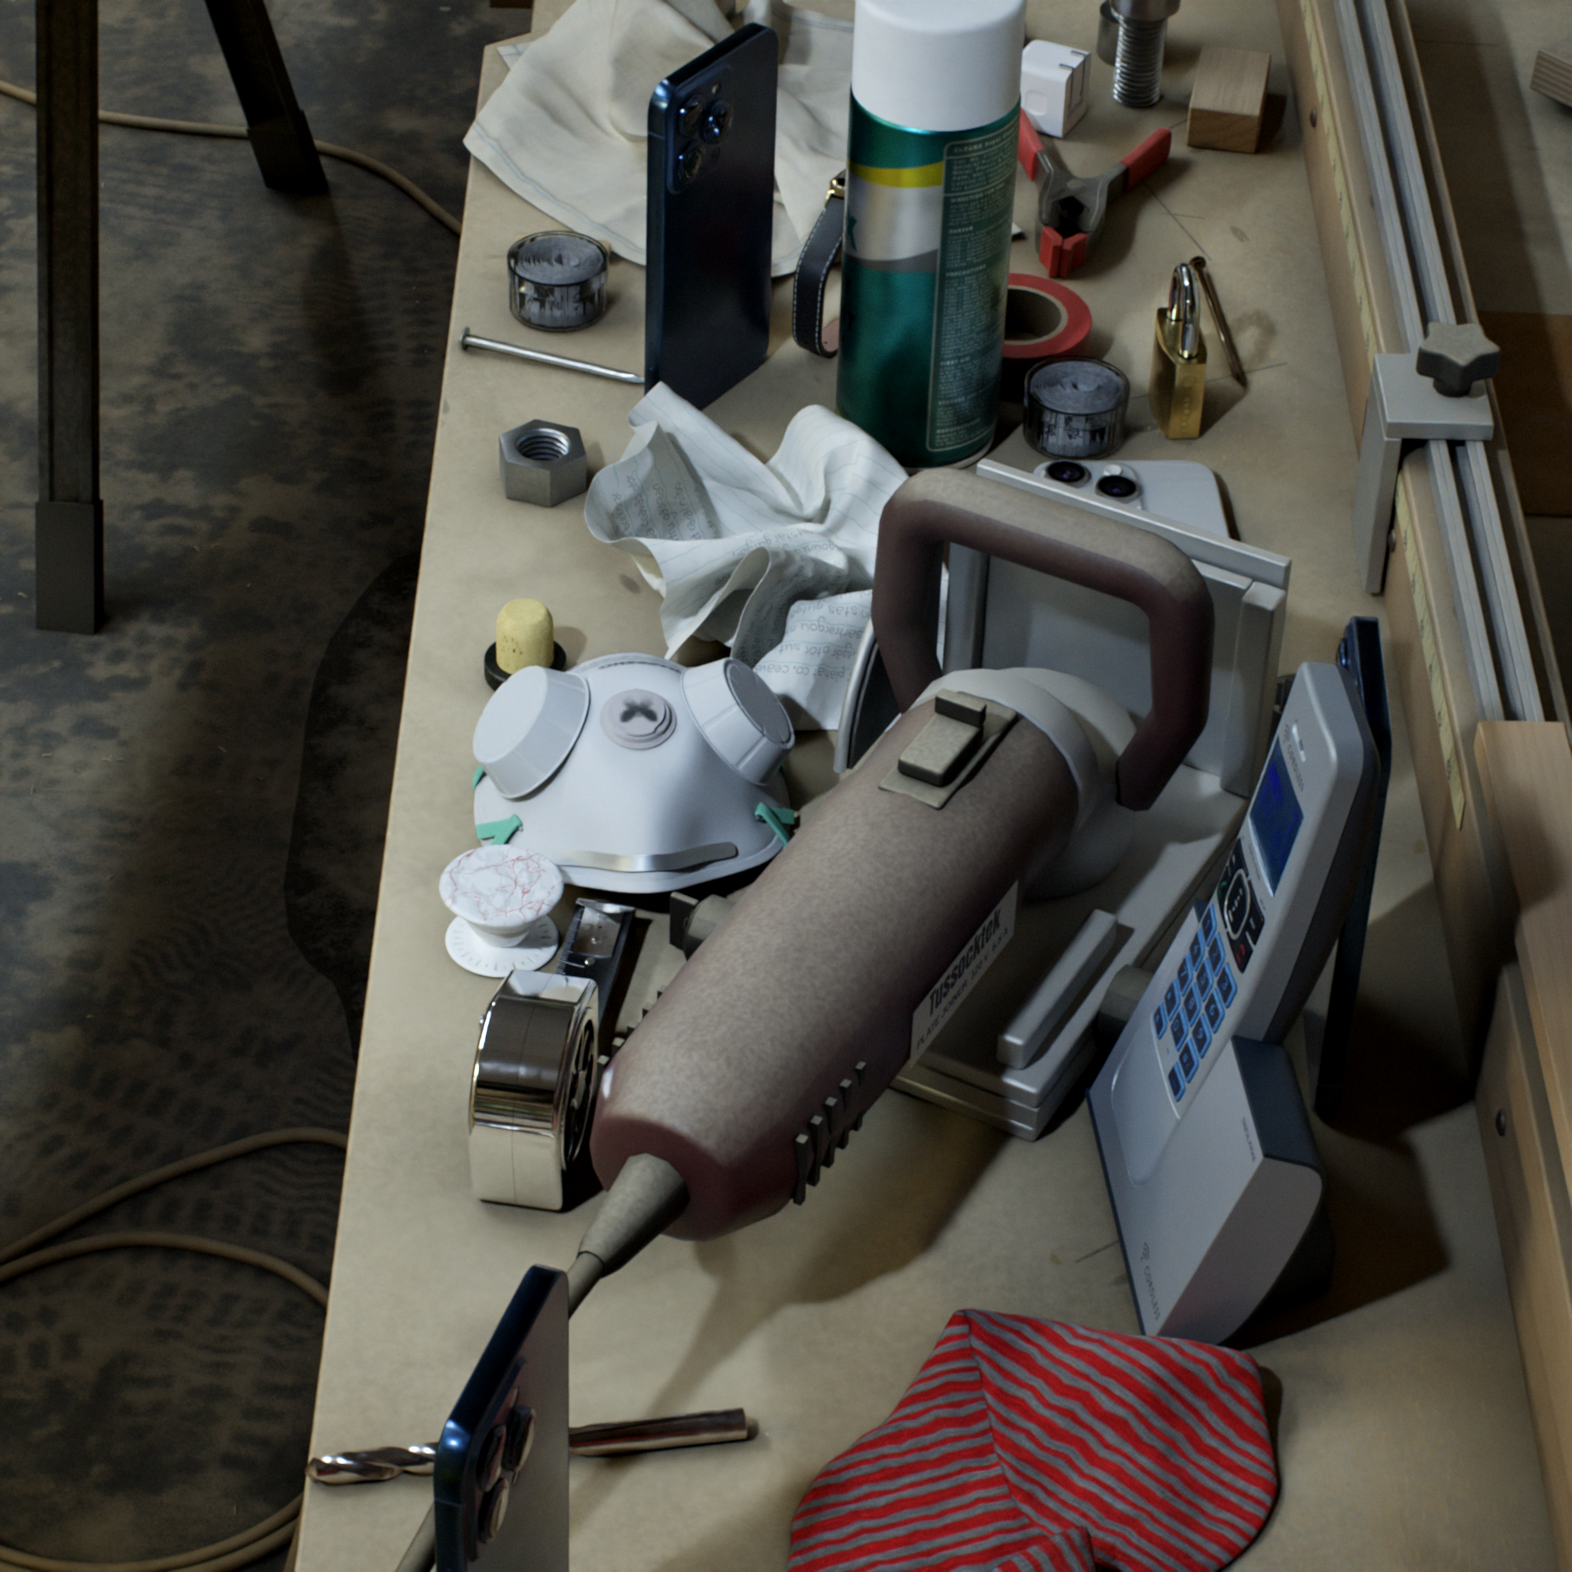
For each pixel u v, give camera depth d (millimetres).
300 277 3326
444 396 1608
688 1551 1162
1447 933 1371
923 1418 1200
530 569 1522
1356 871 1186
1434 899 1393
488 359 1629
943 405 1556
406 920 1367
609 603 1507
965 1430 1197
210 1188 2523
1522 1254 1230
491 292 1667
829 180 1707
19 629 2952
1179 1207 1221
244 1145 2541
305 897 2736
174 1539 2308
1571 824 1295
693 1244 1256
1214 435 1604
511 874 1348
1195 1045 1231
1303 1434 1204
